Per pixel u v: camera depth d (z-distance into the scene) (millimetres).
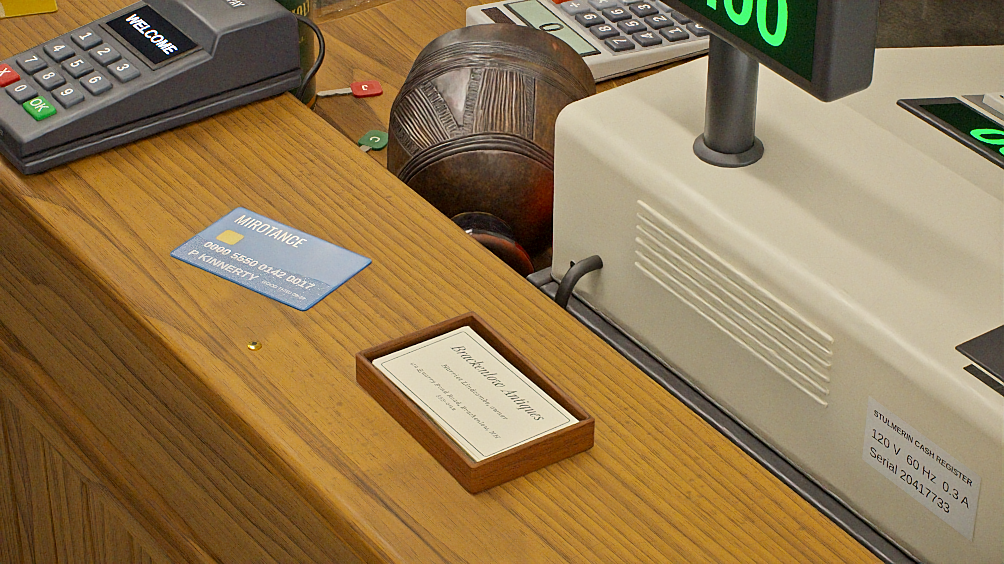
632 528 1063
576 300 1279
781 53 1123
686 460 1102
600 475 1093
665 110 1238
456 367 1137
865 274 1119
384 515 1069
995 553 1060
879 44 3651
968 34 3678
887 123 1238
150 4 1365
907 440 1086
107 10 1447
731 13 1144
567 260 1277
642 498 1080
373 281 1217
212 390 1150
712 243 1163
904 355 1075
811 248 1136
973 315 1093
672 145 1211
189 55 1322
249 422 1127
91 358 1332
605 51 1674
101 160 1309
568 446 1099
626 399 1139
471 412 1109
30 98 1304
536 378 1131
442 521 1066
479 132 1417
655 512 1072
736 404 1189
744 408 1185
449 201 1424
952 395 1054
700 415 1201
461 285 1214
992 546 1060
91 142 1303
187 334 1179
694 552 1050
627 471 1095
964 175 1193
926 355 1069
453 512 1071
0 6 1449
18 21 1436
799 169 1193
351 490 1083
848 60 1104
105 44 1334
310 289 1209
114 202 1275
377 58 1705
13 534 1661
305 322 1188
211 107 1337
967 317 1091
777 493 1083
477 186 1417
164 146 1321
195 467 1257
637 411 1131
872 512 1125
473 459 1083
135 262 1230
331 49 1715
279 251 1237
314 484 1090
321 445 1109
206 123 1341
